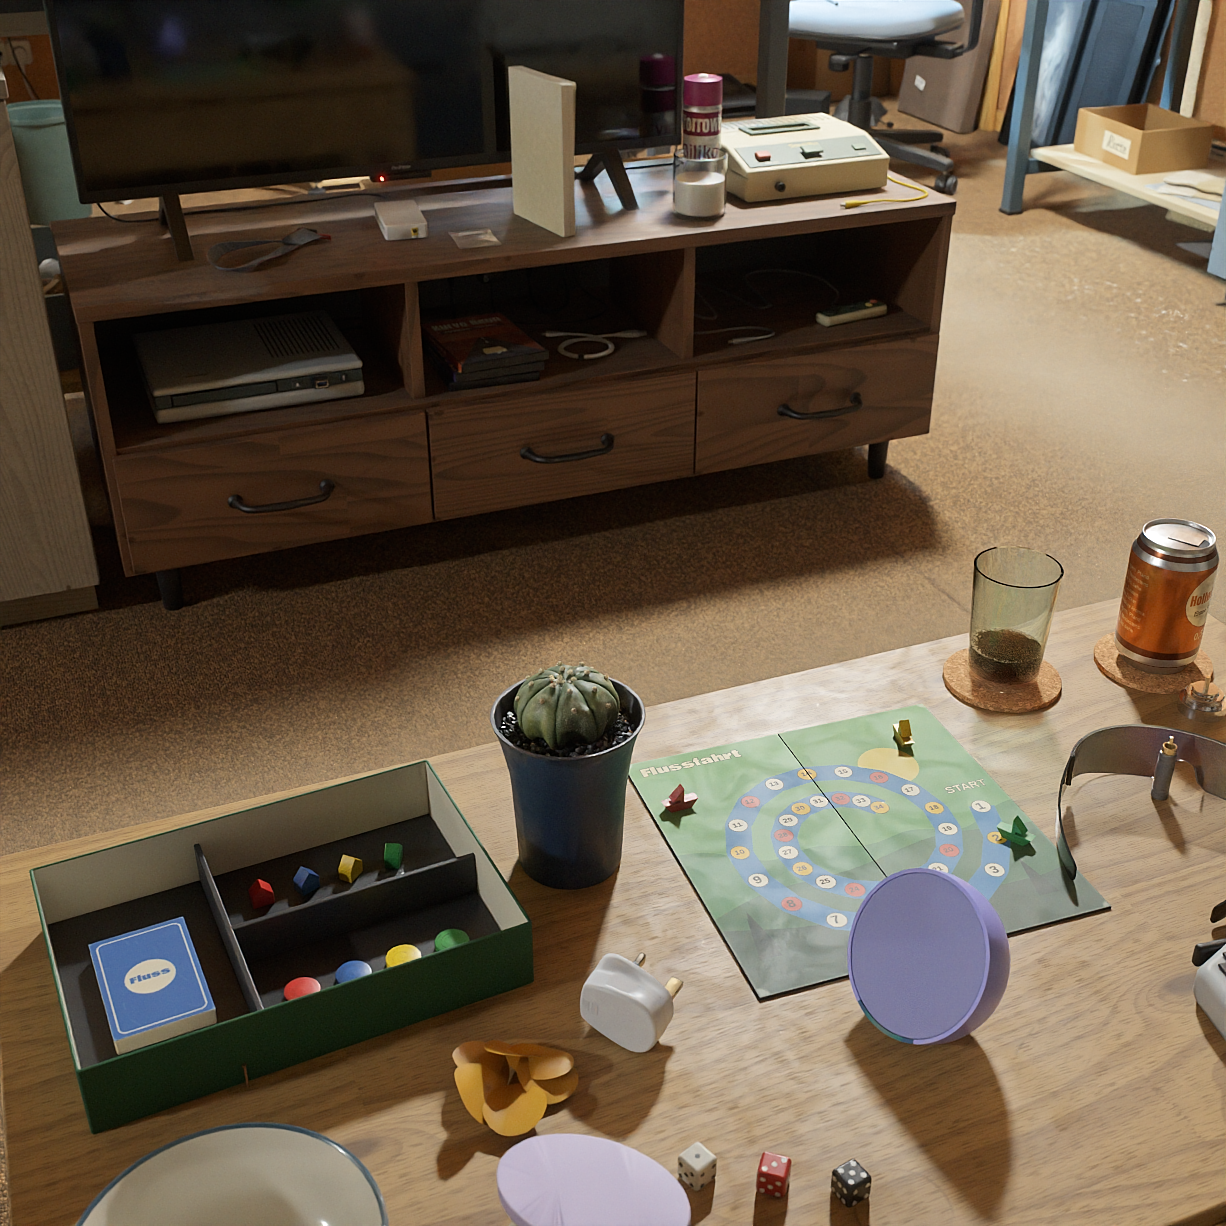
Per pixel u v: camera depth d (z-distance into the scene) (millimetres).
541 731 941
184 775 1837
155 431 2045
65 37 1945
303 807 1010
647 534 2387
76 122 1997
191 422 2072
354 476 2122
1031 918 968
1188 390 2905
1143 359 3048
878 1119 831
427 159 2199
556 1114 834
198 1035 823
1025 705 1175
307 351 2145
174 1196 746
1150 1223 773
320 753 1876
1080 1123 829
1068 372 2987
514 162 2205
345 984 854
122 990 894
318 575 2272
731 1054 872
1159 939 955
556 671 962
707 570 2284
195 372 2076
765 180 2278
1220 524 2415
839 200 2308
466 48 2146
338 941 948
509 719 974
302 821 1015
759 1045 878
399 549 2344
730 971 930
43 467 2009
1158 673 1211
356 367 2116
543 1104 825
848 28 3861
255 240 2130
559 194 2118
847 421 2406
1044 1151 812
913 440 2702
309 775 1837
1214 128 3698
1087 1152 812
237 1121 830
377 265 2030
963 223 3890
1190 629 1185
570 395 2193
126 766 1853
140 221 2200
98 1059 864
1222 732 1152
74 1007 899
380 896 954
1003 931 852
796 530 2398
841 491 2521
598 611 2178
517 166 2200
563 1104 840
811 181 2308
